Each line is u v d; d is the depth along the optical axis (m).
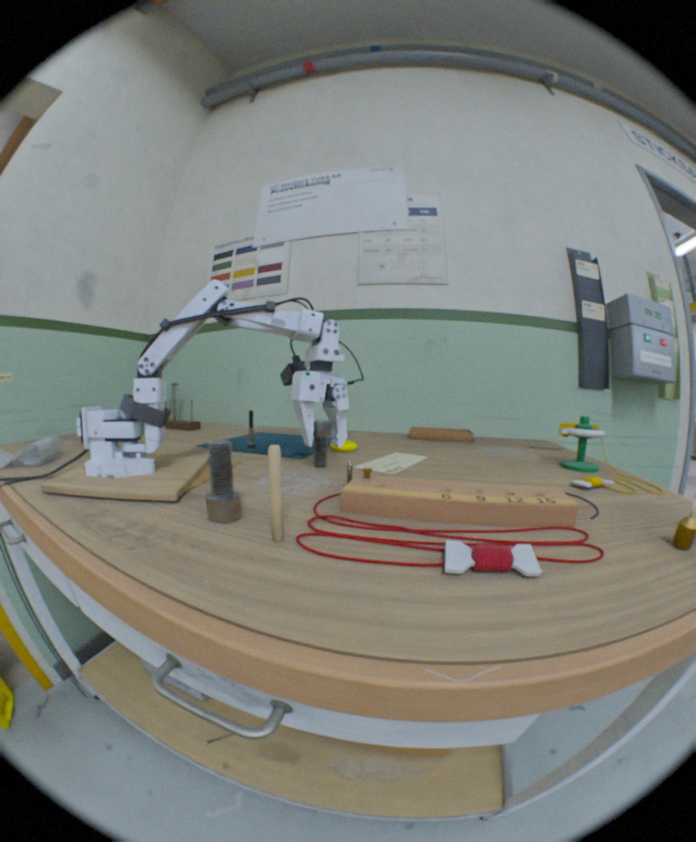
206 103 0.761
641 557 0.124
